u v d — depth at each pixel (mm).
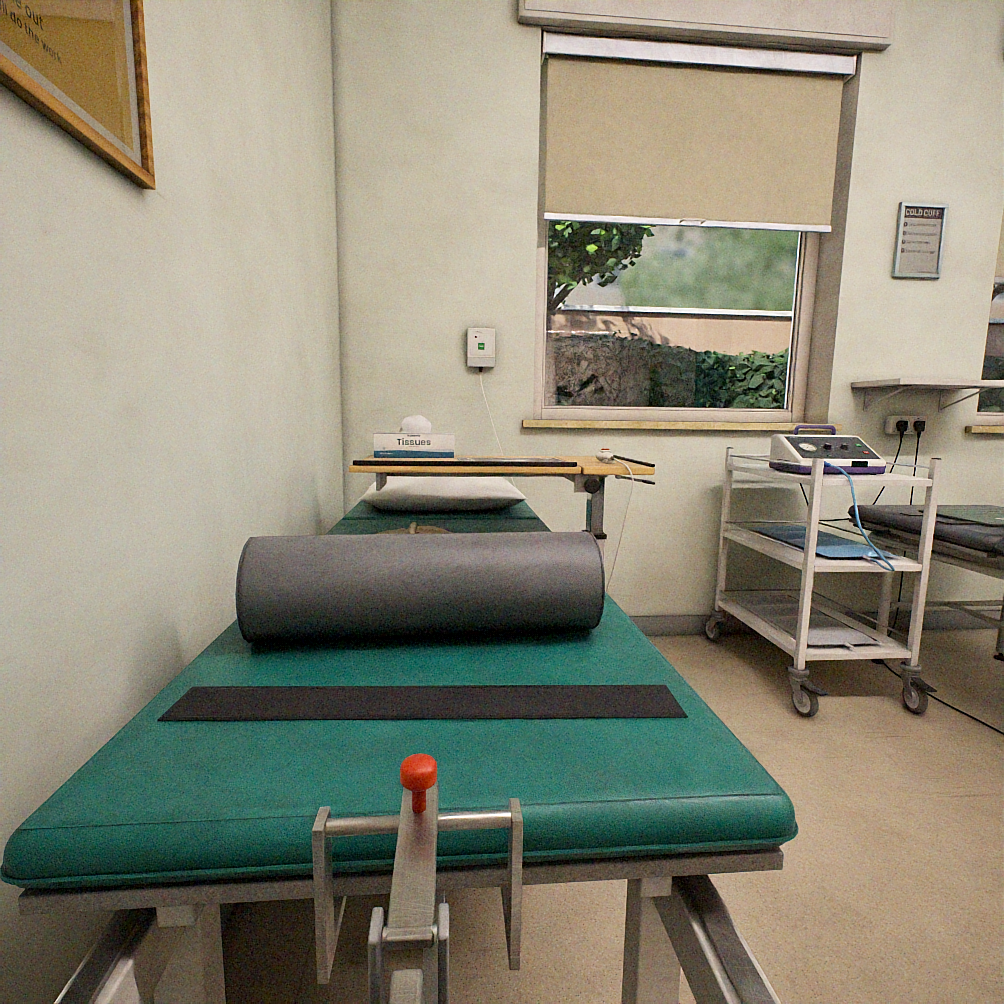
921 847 1321
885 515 2227
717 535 2560
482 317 2334
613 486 2485
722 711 1926
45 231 620
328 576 767
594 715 623
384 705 638
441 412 2375
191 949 576
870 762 1648
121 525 765
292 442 1601
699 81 2326
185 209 950
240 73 1200
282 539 805
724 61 2294
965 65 2360
